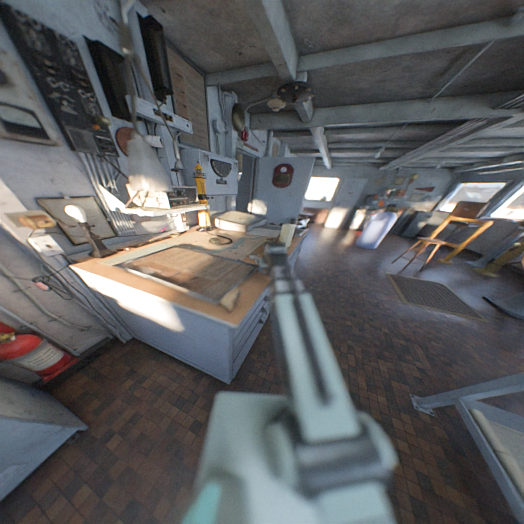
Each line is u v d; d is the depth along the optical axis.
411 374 1.224
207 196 1.443
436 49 0.812
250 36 0.870
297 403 0.289
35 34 0.567
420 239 2.625
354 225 5.584
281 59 0.876
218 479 0.297
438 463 0.823
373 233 3.701
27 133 0.591
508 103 1.166
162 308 0.674
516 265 3.102
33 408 0.708
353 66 1.036
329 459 0.238
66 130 0.703
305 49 0.931
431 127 1.813
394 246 4.194
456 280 2.655
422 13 0.712
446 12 0.702
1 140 0.606
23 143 0.648
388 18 0.740
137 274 0.729
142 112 0.845
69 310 0.991
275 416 0.397
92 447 0.809
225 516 0.143
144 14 0.759
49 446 0.708
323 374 0.288
